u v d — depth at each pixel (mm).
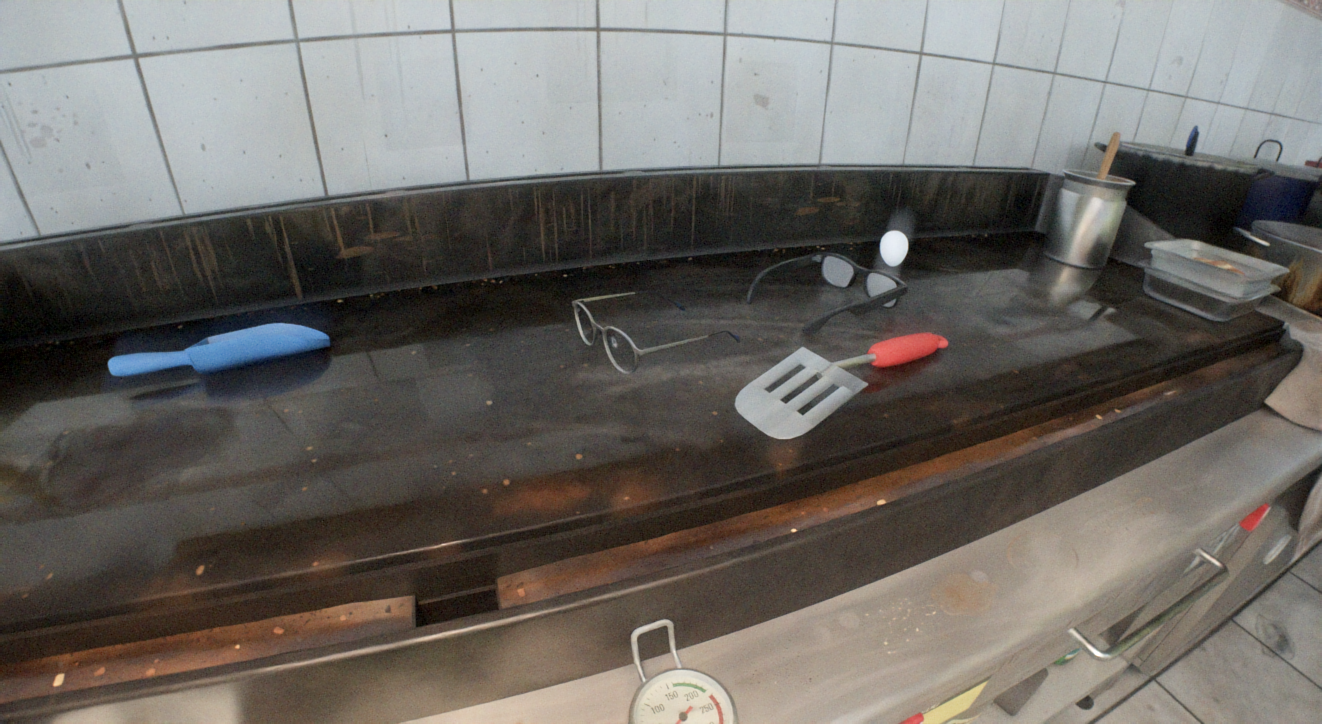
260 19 589
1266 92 1315
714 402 479
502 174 787
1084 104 1091
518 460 407
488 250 727
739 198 814
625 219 773
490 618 280
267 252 631
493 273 746
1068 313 672
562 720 301
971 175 941
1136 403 534
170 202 646
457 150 750
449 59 689
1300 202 1020
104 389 481
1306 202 1024
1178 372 578
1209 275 650
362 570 320
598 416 459
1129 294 748
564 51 732
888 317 644
